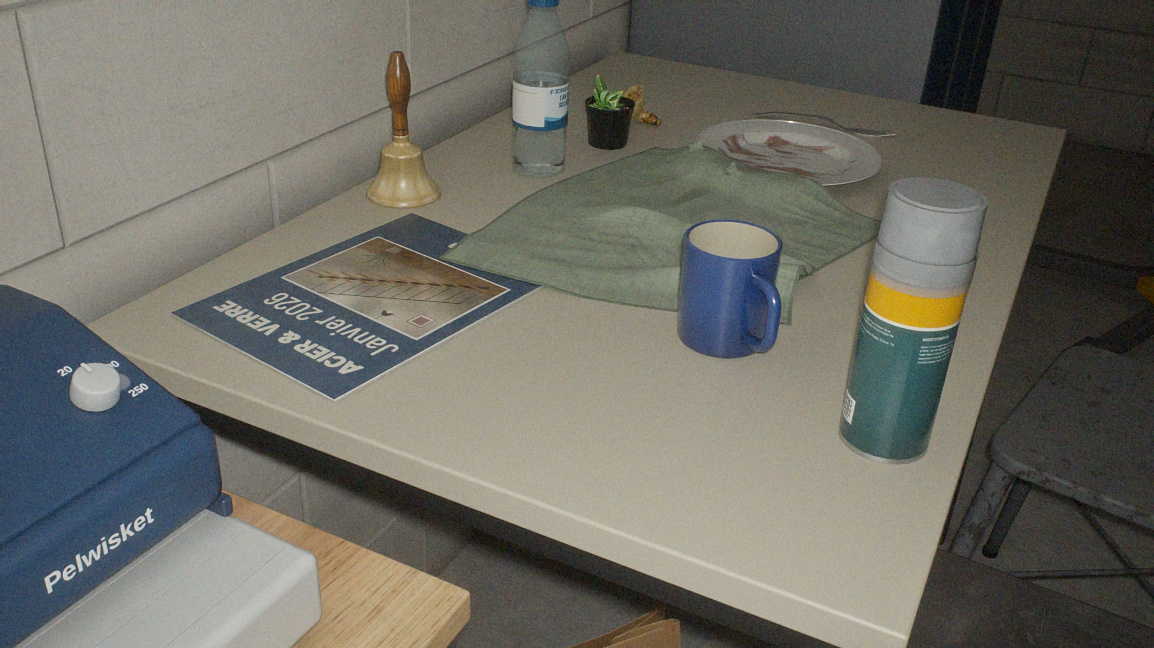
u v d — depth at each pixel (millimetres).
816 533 705
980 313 991
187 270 1025
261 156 1077
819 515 722
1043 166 1352
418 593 668
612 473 753
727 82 1623
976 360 914
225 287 972
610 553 709
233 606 570
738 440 795
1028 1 3636
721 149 1315
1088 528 1883
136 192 943
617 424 806
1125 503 1220
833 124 1445
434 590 671
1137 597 1733
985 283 1048
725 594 677
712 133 1353
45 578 523
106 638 547
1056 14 3613
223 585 584
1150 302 2677
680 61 1801
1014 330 2517
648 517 712
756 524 710
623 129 1328
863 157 1301
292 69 1085
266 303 941
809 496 739
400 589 671
